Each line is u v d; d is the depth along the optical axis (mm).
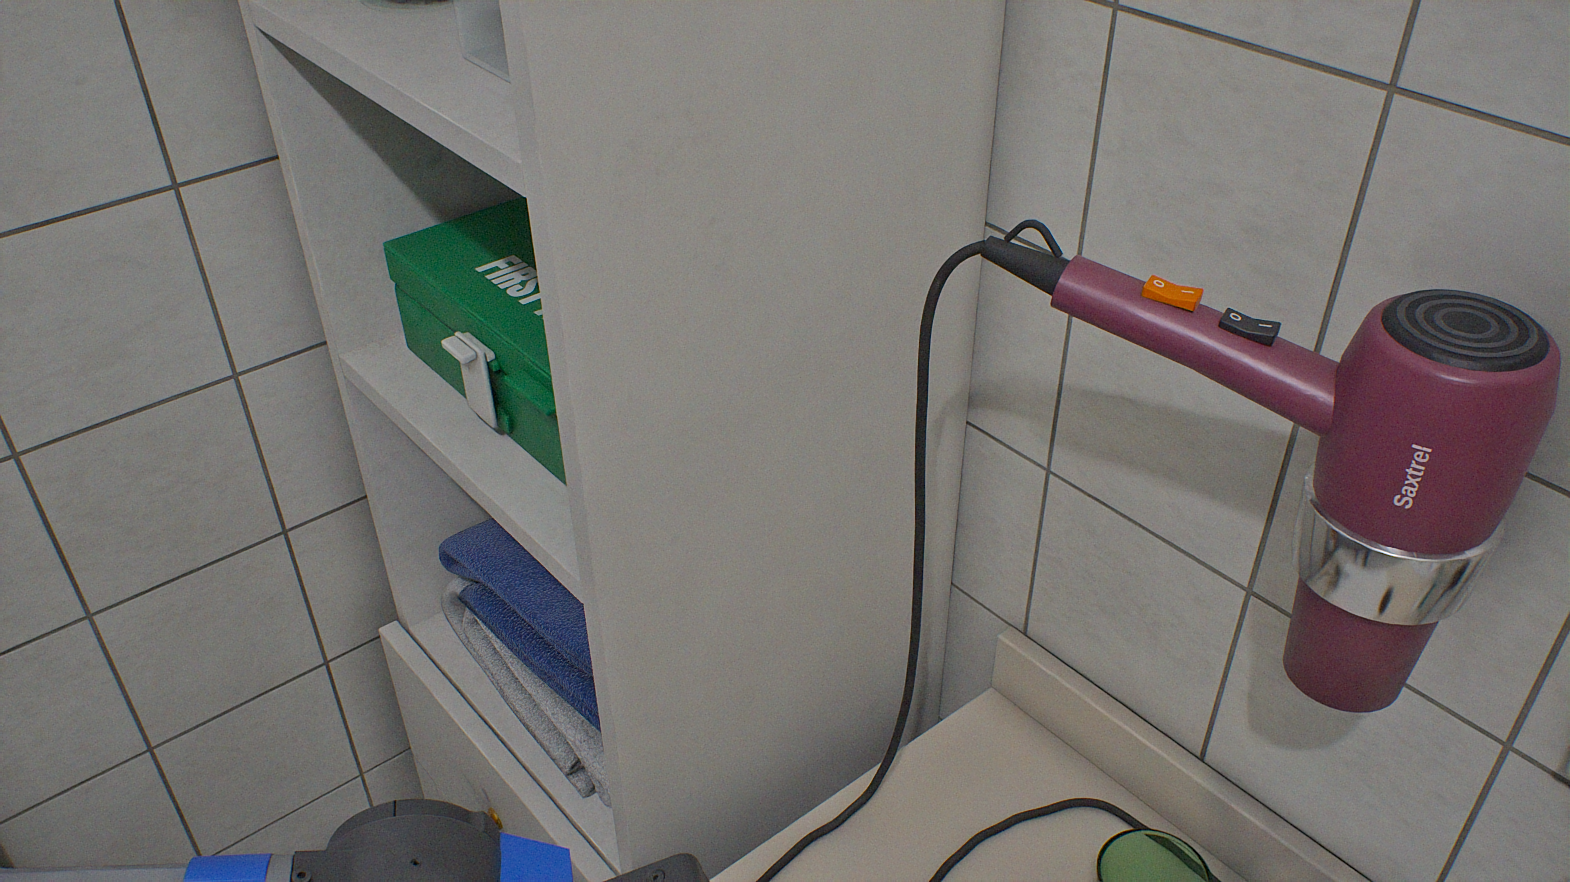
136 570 982
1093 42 689
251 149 888
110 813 1071
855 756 1019
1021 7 717
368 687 1187
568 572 758
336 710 1176
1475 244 573
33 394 872
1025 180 766
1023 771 910
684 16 590
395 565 1079
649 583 761
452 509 1090
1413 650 596
